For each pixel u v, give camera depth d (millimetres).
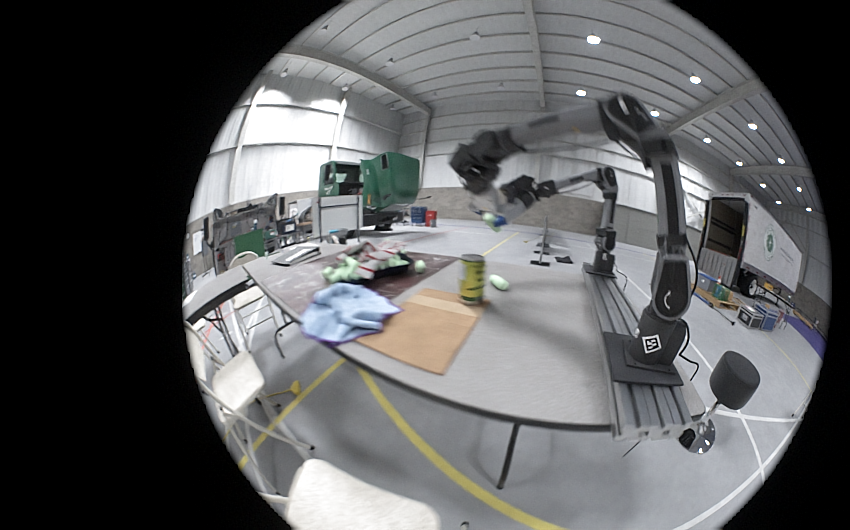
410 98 9311
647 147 187
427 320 428
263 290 382
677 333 239
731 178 8242
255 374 281
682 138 9007
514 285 692
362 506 155
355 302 404
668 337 242
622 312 467
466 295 502
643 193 11660
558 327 461
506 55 5840
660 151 180
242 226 1507
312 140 5764
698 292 3319
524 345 389
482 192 442
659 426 162
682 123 6677
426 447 687
